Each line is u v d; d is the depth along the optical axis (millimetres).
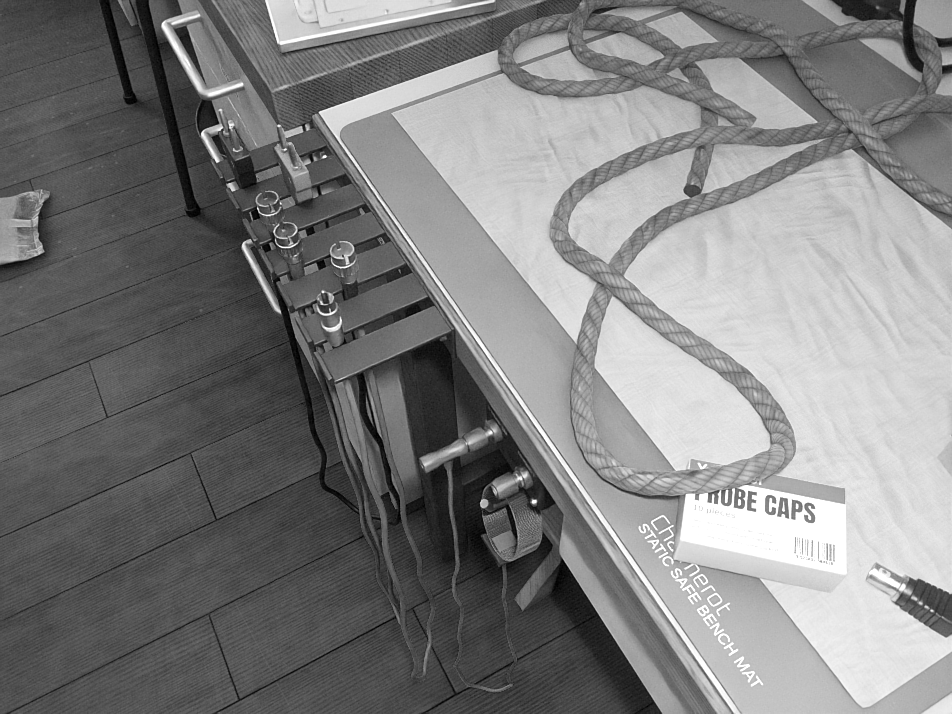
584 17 620
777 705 349
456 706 1058
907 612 369
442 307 484
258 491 1245
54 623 1136
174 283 1495
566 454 422
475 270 497
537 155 554
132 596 1156
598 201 527
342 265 467
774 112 574
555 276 491
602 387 445
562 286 486
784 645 363
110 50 1925
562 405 439
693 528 370
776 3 653
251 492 1245
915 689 351
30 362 1400
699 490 373
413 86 607
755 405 427
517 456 499
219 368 1381
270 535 1204
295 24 640
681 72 603
